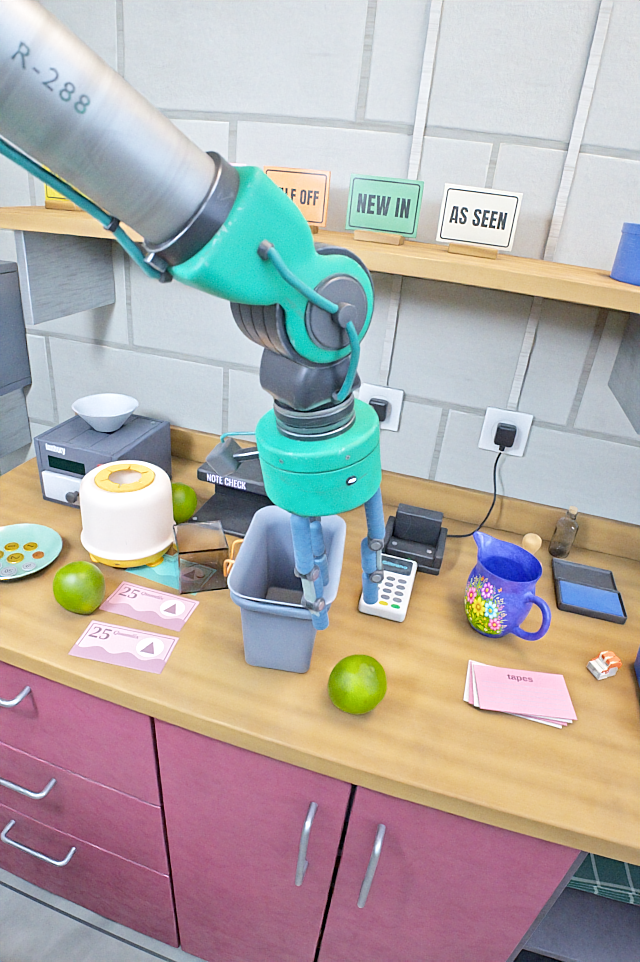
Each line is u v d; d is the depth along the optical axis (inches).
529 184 33.19
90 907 43.06
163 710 26.30
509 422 39.60
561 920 32.79
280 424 16.94
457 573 37.65
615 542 40.81
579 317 35.71
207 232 11.72
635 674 30.48
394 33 31.62
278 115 35.43
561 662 30.93
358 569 37.05
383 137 34.33
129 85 10.21
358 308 14.42
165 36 35.02
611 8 27.95
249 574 28.54
